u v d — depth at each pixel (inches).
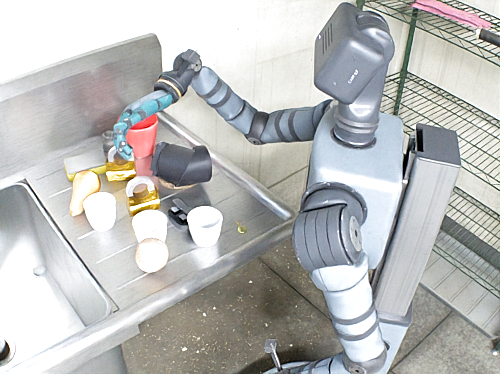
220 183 50.99
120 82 54.05
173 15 56.11
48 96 48.88
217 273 41.28
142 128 54.90
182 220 44.96
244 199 49.28
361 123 32.09
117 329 36.46
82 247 43.33
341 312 31.62
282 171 86.24
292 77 75.45
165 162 47.63
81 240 43.98
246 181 50.22
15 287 54.65
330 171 31.39
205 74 42.90
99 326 36.09
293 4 67.46
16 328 50.28
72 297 50.93
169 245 44.14
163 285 40.66
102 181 50.45
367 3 77.68
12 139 48.45
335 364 36.75
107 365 40.70
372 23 28.38
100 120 54.91
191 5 56.95
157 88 41.26
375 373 34.54
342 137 33.32
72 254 42.50
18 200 50.66
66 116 51.63
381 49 27.69
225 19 61.39
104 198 45.66
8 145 48.46
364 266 30.25
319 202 30.91
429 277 89.27
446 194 32.57
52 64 48.90
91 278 40.60
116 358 41.24
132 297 39.50
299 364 65.37
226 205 48.50
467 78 81.45
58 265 50.14
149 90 57.28
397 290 39.01
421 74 88.89
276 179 86.30
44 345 49.05
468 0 74.74
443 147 32.49
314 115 42.47
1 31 43.43
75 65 49.82
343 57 27.22
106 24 51.08
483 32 60.26
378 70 27.81
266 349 45.38
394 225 36.18
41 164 52.25
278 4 65.69
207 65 63.59
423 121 92.90
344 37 26.95
